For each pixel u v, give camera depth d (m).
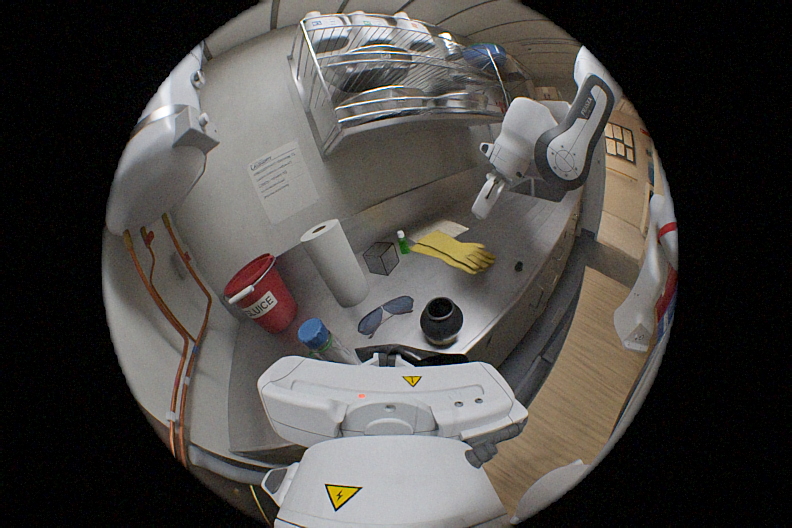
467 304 0.390
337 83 0.348
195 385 0.189
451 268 0.511
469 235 0.625
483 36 0.358
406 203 0.789
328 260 0.416
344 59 0.260
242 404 0.267
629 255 0.732
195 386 0.186
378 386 0.112
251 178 0.462
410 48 0.337
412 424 0.080
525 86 0.680
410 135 0.676
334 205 0.659
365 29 0.218
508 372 0.843
